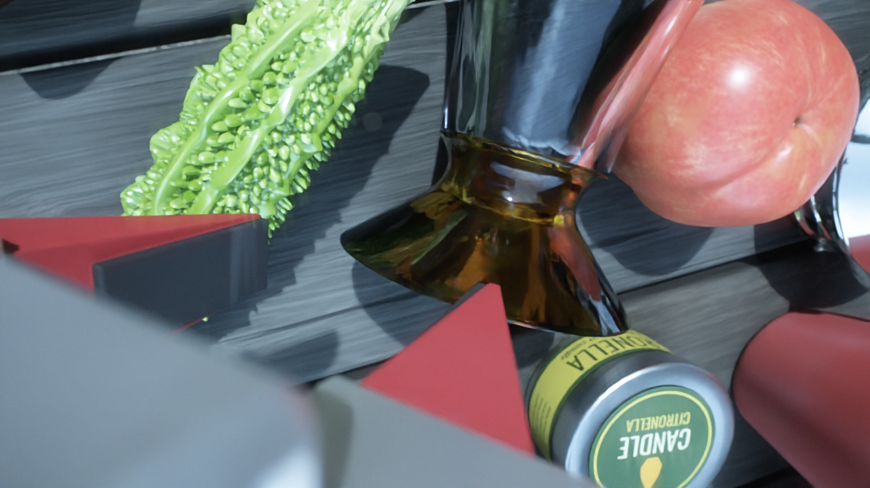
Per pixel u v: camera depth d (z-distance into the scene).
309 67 0.134
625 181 0.195
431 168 0.209
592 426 0.204
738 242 0.256
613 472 0.213
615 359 0.217
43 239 0.062
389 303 0.221
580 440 0.204
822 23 0.160
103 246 0.066
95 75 0.173
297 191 0.167
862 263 0.221
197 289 0.080
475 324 0.060
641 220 0.239
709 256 0.254
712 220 0.182
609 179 0.230
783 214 0.176
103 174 0.182
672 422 0.214
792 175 0.163
